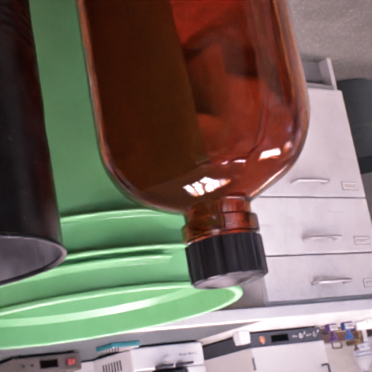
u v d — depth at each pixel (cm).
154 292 59.0
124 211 44.7
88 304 59.8
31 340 58.3
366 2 278.2
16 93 32.0
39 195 31.6
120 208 45.6
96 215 44.4
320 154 297.4
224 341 298.4
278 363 292.2
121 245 45.0
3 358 246.1
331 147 301.4
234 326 266.8
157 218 46.3
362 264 293.0
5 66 31.9
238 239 37.2
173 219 46.9
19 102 32.0
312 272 279.6
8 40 32.5
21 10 34.0
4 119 31.1
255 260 37.1
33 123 32.6
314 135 298.5
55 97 46.8
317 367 300.9
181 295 58.1
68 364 252.5
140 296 59.4
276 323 279.1
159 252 45.7
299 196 286.8
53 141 46.1
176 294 58.2
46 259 35.8
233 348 294.7
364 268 293.0
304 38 296.9
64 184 45.5
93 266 44.1
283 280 271.9
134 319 59.6
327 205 292.1
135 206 45.9
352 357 364.6
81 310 59.6
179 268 46.1
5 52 32.1
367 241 297.3
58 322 59.5
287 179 285.5
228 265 36.7
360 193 302.6
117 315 59.9
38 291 44.2
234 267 36.7
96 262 43.9
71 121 46.5
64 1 48.6
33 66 33.9
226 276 36.8
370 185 384.3
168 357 277.0
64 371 251.6
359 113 336.5
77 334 59.5
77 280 44.1
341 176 299.9
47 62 47.4
